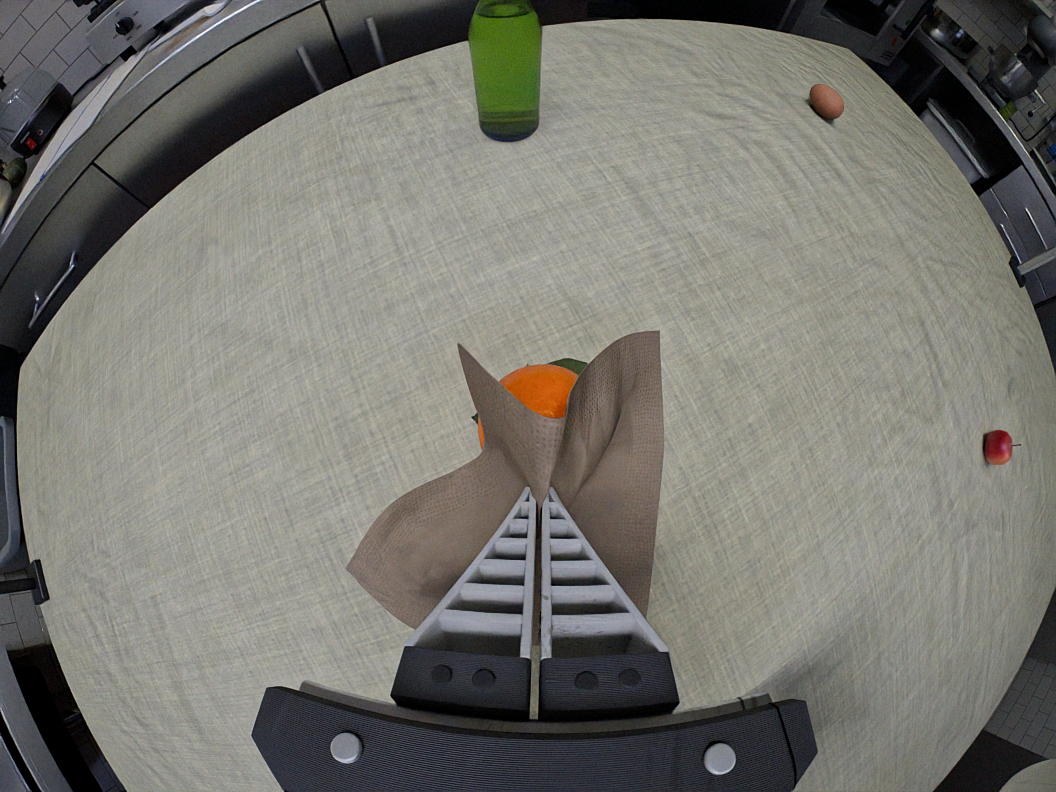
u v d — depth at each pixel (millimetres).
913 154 288
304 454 213
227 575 196
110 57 167
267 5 189
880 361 220
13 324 237
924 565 182
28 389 233
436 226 244
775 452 208
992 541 175
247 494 208
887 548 189
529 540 99
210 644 184
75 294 257
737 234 241
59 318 252
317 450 214
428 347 225
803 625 183
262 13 195
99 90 193
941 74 384
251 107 312
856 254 241
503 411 112
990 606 156
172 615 187
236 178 268
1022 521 172
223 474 211
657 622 190
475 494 162
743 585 192
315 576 198
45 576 181
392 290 234
